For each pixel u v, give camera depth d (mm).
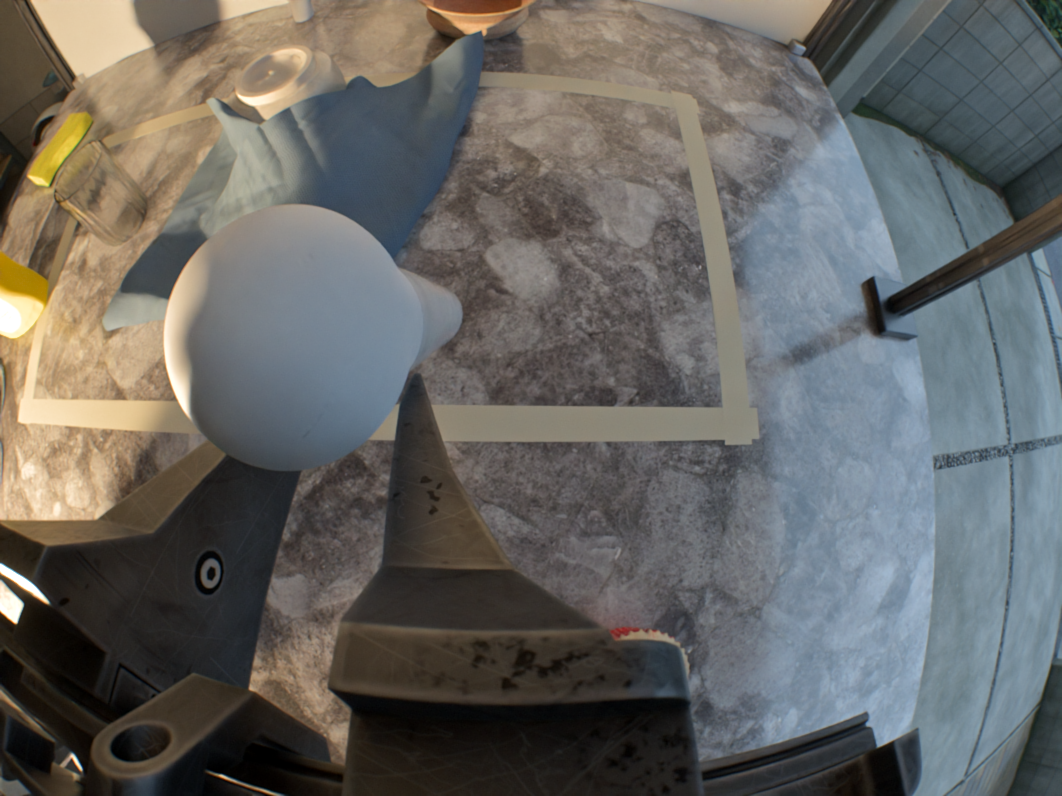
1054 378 1582
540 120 376
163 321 297
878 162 1555
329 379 56
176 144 329
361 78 318
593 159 373
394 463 73
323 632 274
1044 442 1462
